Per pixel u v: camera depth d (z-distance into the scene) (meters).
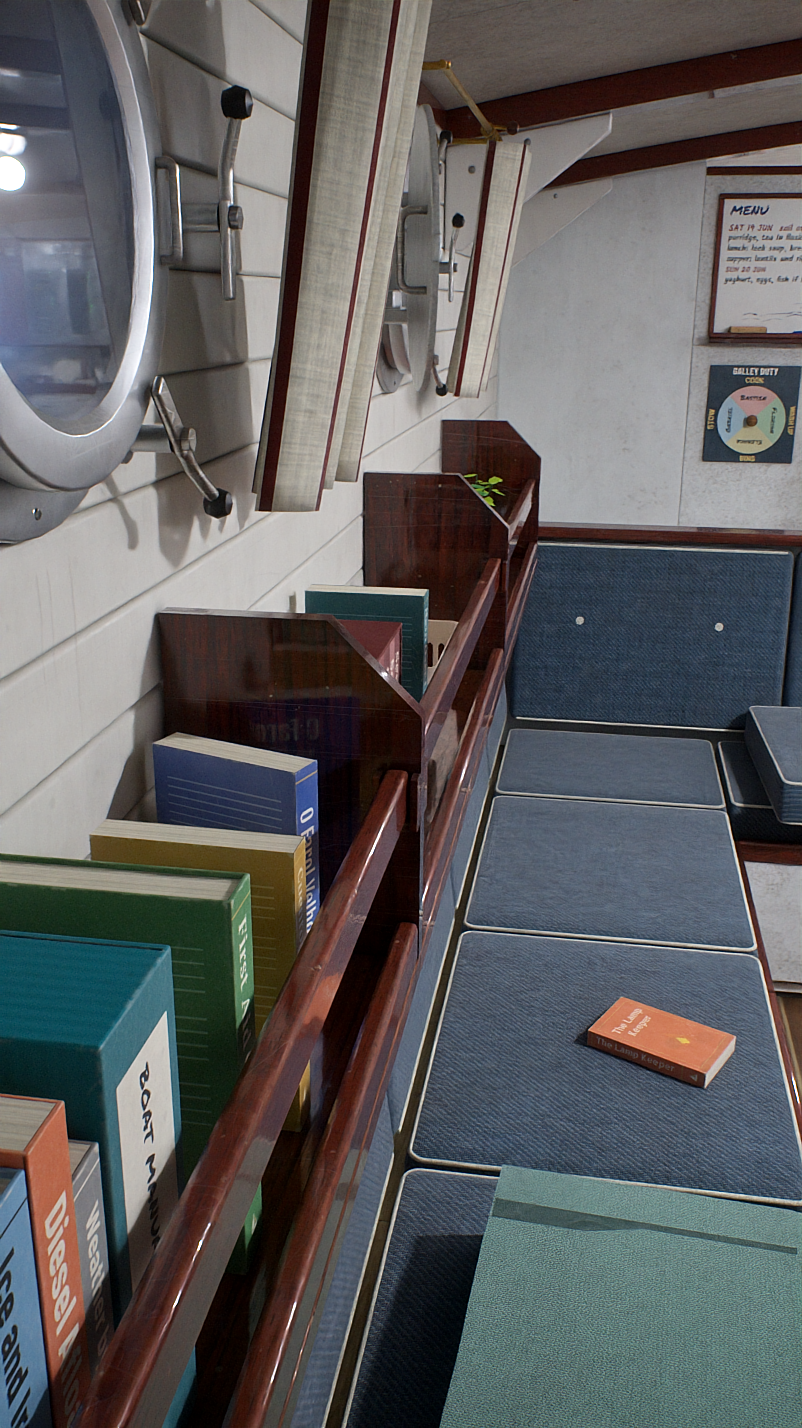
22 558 0.689
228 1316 0.619
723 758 2.868
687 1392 1.076
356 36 0.843
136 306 0.741
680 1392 1.076
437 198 1.220
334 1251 0.668
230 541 1.085
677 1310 1.160
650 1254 1.229
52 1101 0.398
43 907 0.592
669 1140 1.554
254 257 1.098
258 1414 0.525
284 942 0.715
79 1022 0.442
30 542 0.698
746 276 3.370
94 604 0.792
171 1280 0.430
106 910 0.587
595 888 2.222
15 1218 0.370
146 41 0.823
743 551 2.896
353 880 0.728
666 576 2.934
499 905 2.157
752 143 3.176
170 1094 0.506
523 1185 1.329
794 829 2.598
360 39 0.844
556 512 3.665
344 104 0.853
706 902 2.172
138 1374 0.393
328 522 1.460
